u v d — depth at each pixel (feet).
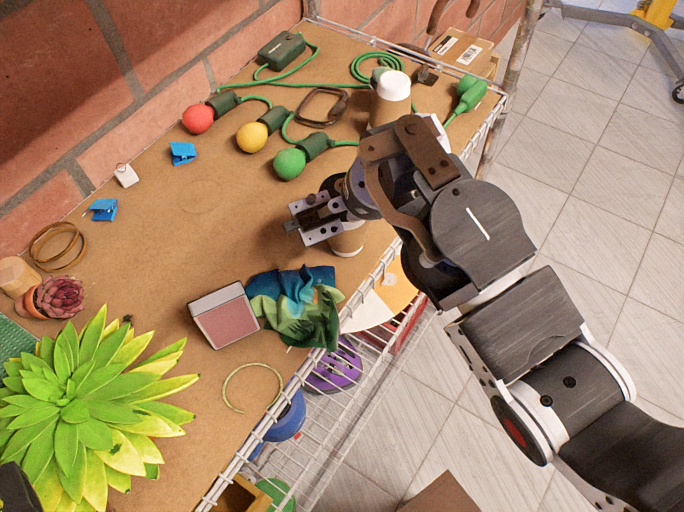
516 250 1.039
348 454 4.313
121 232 2.140
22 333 1.863
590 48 7.419
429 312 5.050
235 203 2.216
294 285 1.910
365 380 3.108
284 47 2.692
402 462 4.269
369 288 2.082
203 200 2.229
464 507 2.677
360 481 4.191
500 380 1.060
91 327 1.432
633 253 5.396
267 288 1.962
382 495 4.128
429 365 4.744
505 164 6.135
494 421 4.446
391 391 4.612
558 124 6.514
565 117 6.586
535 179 6.002
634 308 5.033
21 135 1.925
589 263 5.335
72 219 2.184
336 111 2.446
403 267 1.291
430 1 4.648
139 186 2.283
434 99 2.574
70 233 2.142
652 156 6.181
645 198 5.814
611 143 6.312
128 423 1.288
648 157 6.172
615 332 4.893
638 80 6.993
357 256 2.052
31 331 1.888
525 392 1.063
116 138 2.331
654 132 6.414
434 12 3.482
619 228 5.582
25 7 1.714
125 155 2.429
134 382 1.359
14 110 1.854
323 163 2.339
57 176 2.152
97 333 1.424
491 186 1.070
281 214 2.178
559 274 5.266
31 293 1.811
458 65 4.724
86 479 1.272
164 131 2.577
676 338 4.845
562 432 1.017
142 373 1.371
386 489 4.153
